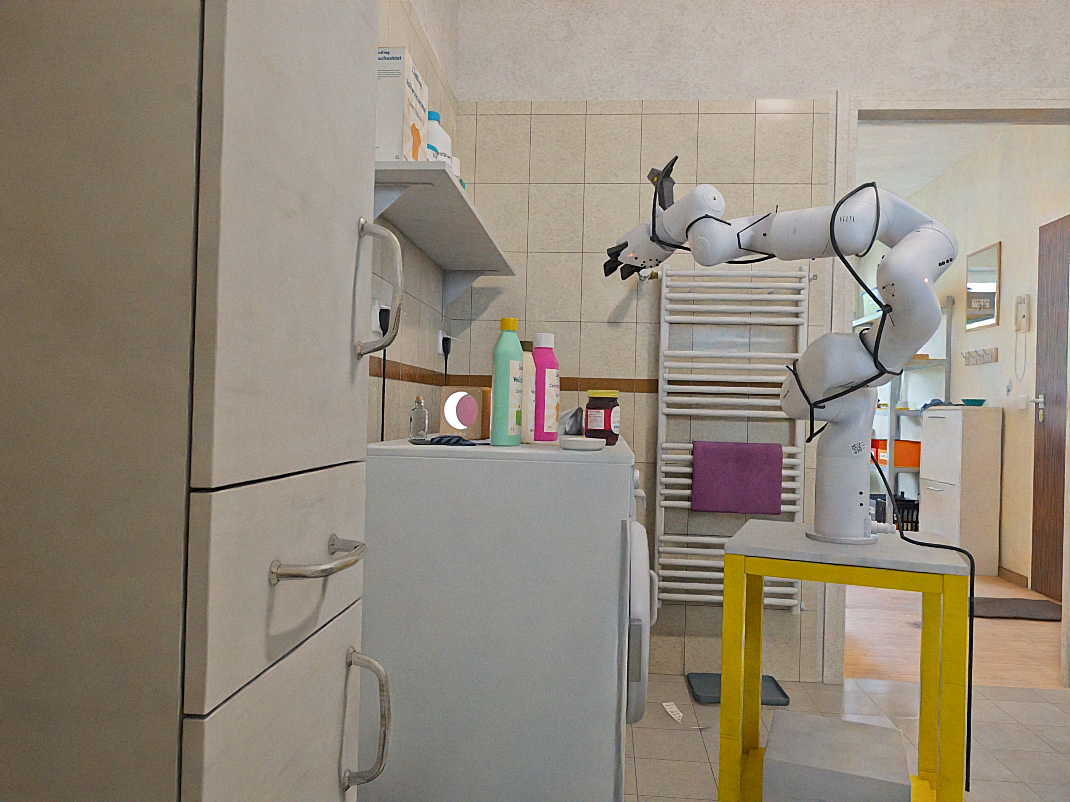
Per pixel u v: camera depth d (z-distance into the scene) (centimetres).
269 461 58.8
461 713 149.0
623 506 146.8
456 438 159.0
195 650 50.3
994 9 263.8
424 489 150.0
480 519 149.0
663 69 273.1
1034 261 431.2
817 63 268.6
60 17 51.3
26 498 51.2
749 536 142.4
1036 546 416.4
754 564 131.2
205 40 50.6
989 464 458.7
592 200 274.0
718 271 261.4
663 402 262.9
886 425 651.3
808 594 266.6
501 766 148.3
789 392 139.5
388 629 150.4
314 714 69.5
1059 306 401.1
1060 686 269.1
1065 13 261.9
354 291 77.4
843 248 122.1
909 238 120.7
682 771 197.5
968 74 264.4
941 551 131.7
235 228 52.5
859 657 295.6
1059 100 260.5
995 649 310.8
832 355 128.3
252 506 56.1
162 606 50.3
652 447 271.5
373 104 81.9
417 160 165.1
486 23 278.5
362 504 81.8
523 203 276.0
